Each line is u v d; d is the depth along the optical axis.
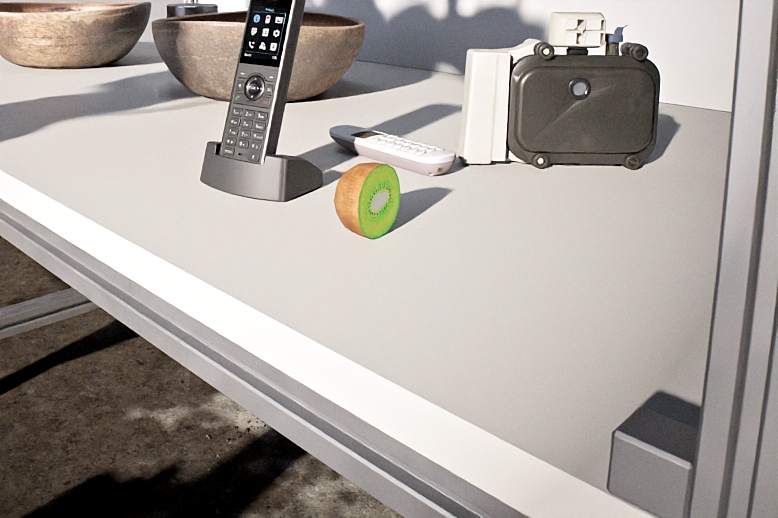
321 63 1.030
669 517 0.264
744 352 0.242
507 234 0.562
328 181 0.700
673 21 1.062
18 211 0.727
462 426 0.332
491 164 0.756
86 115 0.992
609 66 0.726
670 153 0.795
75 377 1.811
